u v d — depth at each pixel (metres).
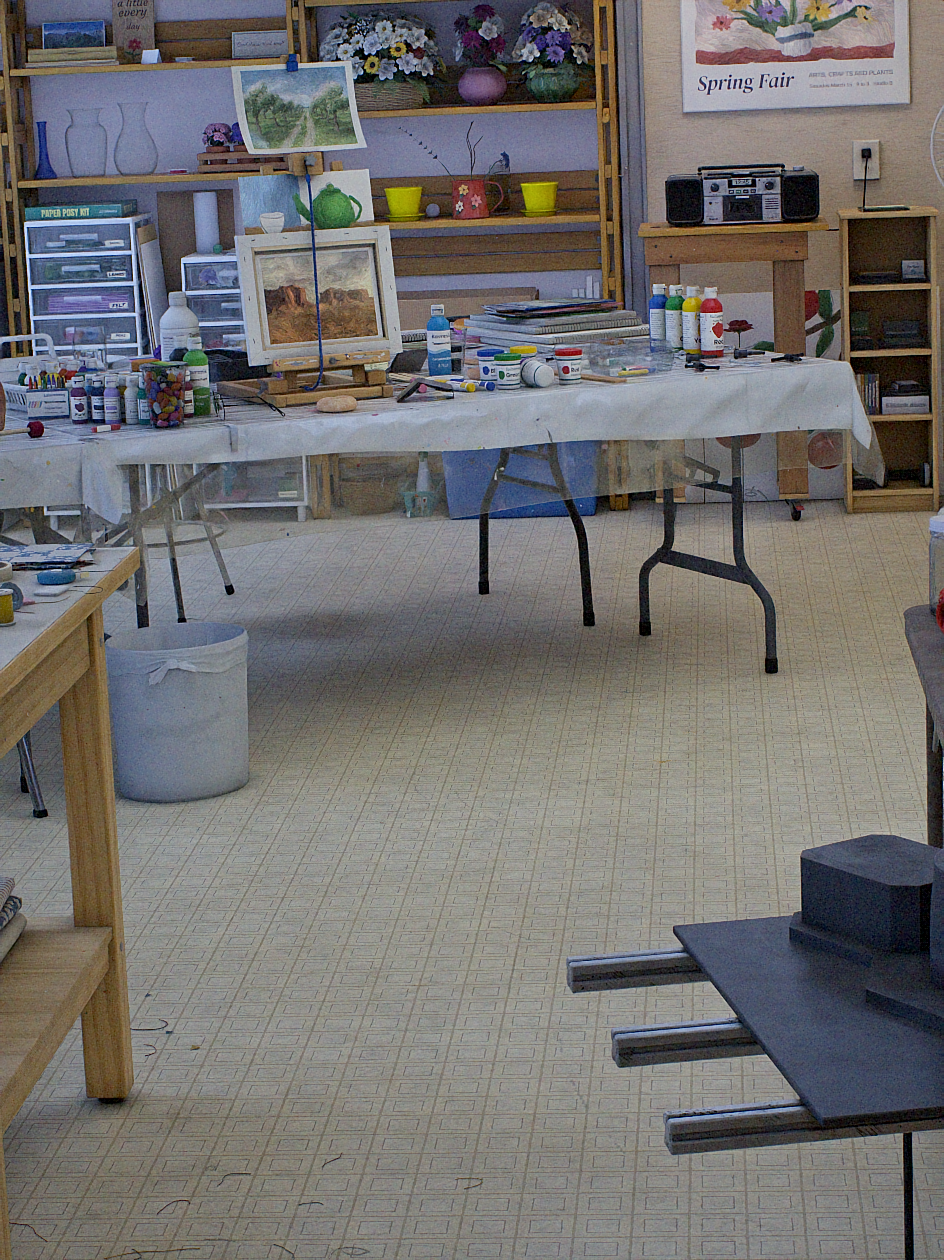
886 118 9.311
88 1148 4.111
